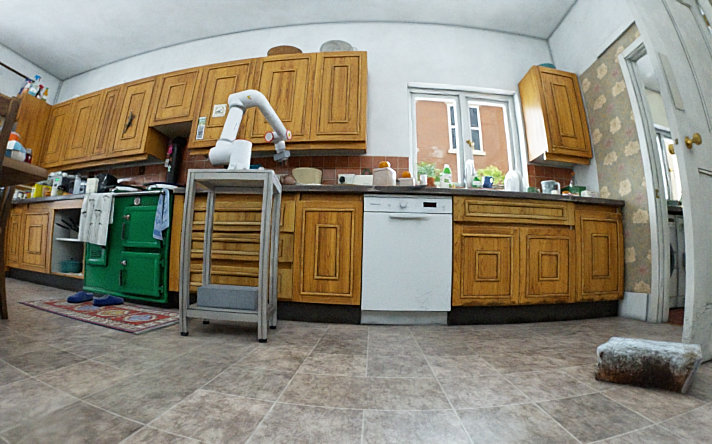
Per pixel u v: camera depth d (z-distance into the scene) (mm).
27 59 2362
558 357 1101
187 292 1384
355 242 1939
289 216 1980
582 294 1801
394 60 2712
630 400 611
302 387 898
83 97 2572
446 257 1908
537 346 1300
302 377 985
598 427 529
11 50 2082
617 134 1837
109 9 2101
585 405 652
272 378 953
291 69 2385
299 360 1168
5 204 984
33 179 897
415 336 1629
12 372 547
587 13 1886
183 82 2464
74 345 913
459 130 2745
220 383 859
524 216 1880
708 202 750
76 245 2462
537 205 1881
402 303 1900
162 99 2464
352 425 672
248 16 2627
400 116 2655
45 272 2096
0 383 467
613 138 1890
